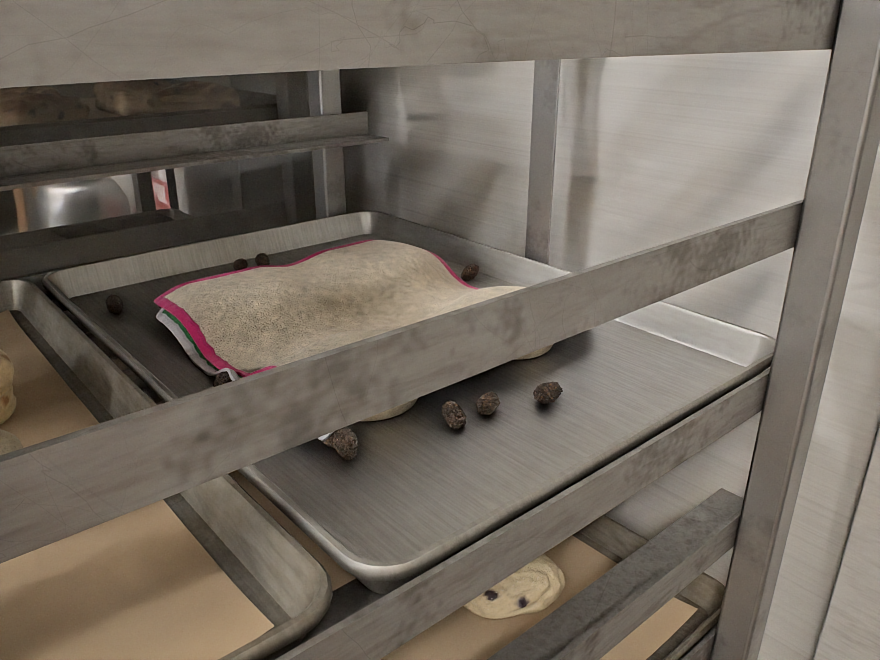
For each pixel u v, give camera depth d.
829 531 0.520
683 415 0.387
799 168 0.471
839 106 0.362
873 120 0.358
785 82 0.464
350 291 0.555
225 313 0.501
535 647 0.399
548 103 0.571
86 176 0.554
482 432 0.404
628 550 0.608
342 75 0.822
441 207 0.752
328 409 0.216
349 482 0.360
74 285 0.593
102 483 0.176
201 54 0.161
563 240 0.639
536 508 0.311
